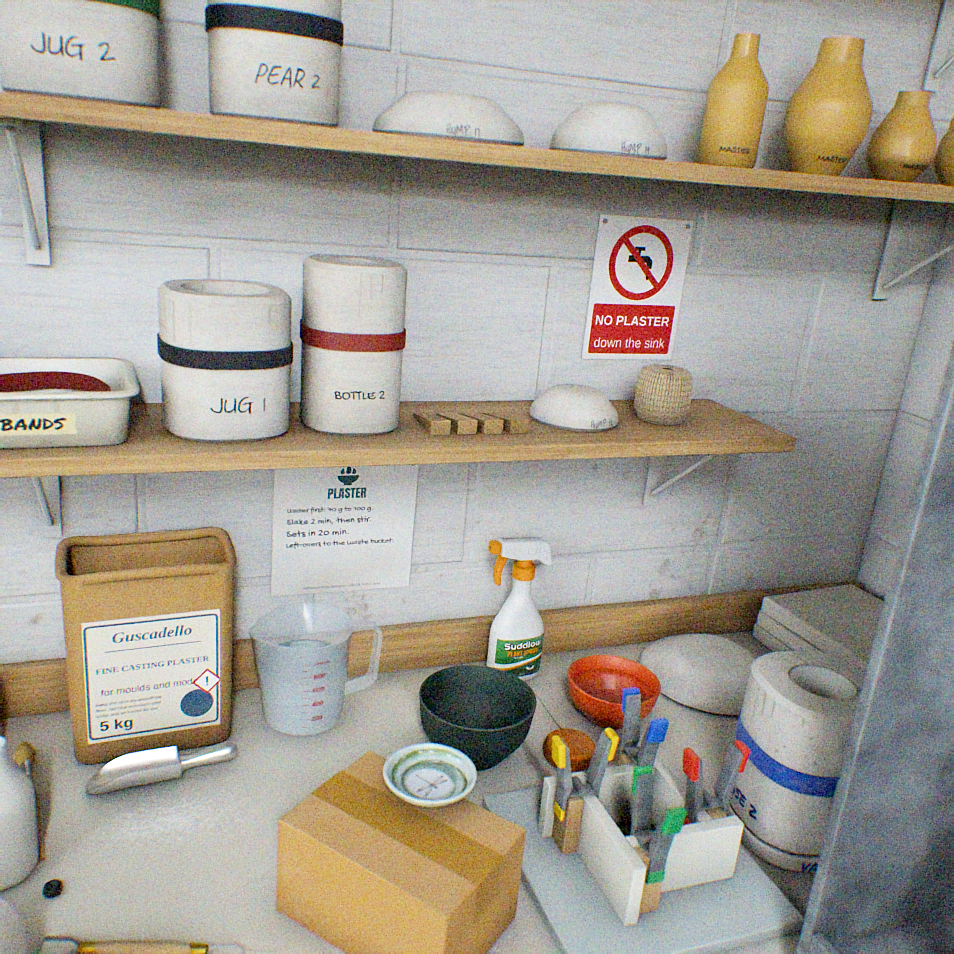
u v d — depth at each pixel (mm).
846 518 1599
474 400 1275
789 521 1556
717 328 1375
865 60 1306
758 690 1031
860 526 1618
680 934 914
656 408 1221
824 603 1512
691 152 1261
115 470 931
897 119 1203
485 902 849
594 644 1469
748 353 1410
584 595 1461
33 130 981
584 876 976
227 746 1106
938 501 731
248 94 885
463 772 950
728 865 985
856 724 801
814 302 1422
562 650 1450
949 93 1373
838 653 1379
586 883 967
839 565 1634
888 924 908
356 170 1117
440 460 1054
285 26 870
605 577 1461
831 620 1454
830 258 1401
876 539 1618
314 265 1006
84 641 1039
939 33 1321
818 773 987
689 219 1295
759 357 1420
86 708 1067
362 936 853
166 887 935
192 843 994
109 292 1067
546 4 1128
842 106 1127
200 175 1059
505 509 1353
